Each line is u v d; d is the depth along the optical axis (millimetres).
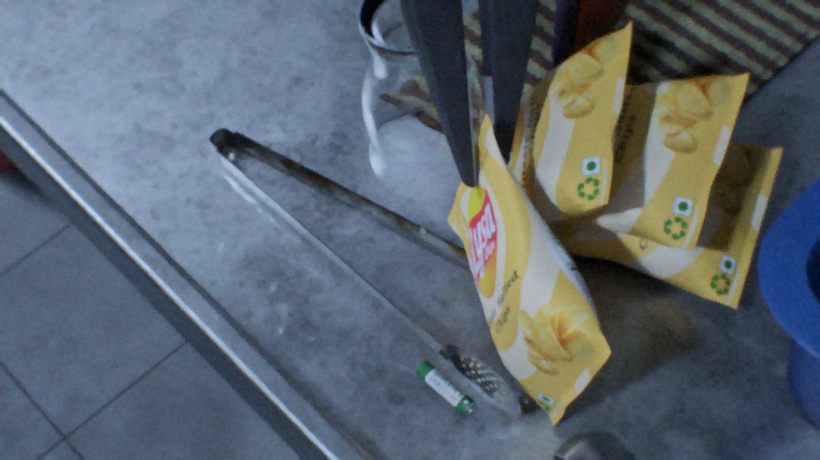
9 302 1793
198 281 783
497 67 673
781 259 619
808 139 822
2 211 1888
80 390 1705
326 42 895
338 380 738
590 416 716
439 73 666
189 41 902
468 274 776
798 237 626
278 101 865
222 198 820
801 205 637
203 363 1719
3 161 1903
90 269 1819
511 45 672
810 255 627
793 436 703
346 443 698
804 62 860
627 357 737
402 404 727
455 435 714
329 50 890
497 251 661
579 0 780
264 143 844
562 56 831
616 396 723
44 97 879
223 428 1661
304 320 763
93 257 1831
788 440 701
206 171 833
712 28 877
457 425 718
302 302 771
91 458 1646
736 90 715
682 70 856
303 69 881
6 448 1661
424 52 662
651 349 739
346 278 779
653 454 701
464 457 706
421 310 763
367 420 722
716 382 724
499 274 661
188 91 875
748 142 823
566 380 663
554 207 687
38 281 1811
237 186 825
